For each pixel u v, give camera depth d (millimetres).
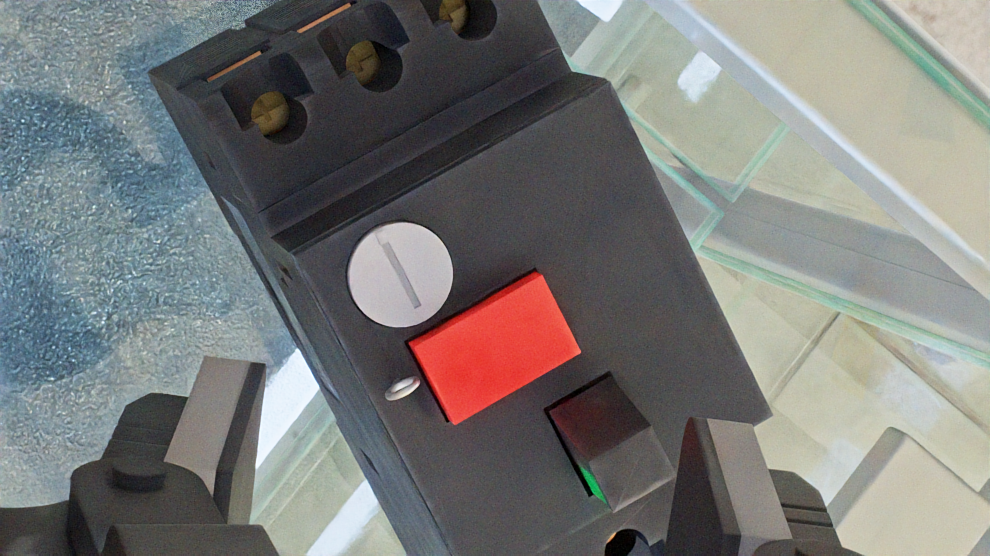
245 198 290
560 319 275
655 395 283
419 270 272
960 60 372
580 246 278
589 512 283
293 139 287
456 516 279
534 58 291
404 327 274
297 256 270
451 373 272
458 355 272
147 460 202
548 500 281
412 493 287
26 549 196
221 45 324
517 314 274
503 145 274
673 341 283
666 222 280
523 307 274
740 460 231
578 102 276
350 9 295
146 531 178
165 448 224
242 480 226
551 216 277
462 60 289
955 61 372
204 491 201
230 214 330
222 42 328
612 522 302
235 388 232
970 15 371
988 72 373
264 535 180
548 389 279
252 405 228
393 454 283
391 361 274
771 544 206
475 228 274
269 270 319
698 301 283
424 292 273
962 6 370
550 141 275
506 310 273
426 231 272
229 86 287
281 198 285
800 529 225
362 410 292
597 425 275
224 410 225
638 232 280
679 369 283
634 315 281
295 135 288
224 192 318
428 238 272
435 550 300
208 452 213
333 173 287
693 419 242
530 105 285
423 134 289
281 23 314
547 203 276
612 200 278
